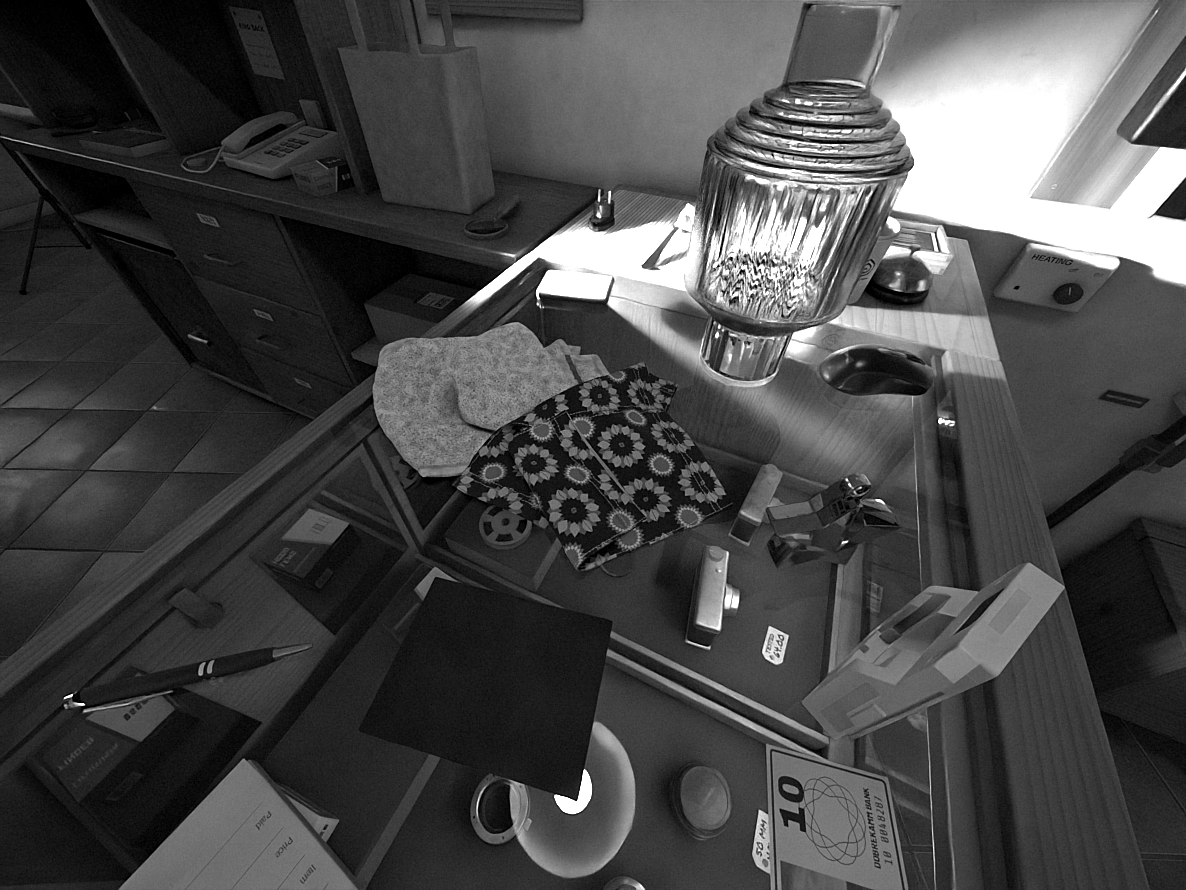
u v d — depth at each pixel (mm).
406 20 682
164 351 2059
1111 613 925
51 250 2784
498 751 258
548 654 294
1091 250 710
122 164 1086
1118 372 797
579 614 313
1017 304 797
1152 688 826
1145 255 688
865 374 464
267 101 1225
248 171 1028
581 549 331
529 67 893
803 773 252
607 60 828
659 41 777
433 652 295
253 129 1035
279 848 222
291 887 213
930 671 184
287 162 1002
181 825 224
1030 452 954
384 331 1242
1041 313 791
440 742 261
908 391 470
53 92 1308
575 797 244
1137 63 568
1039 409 892
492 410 414
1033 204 705
